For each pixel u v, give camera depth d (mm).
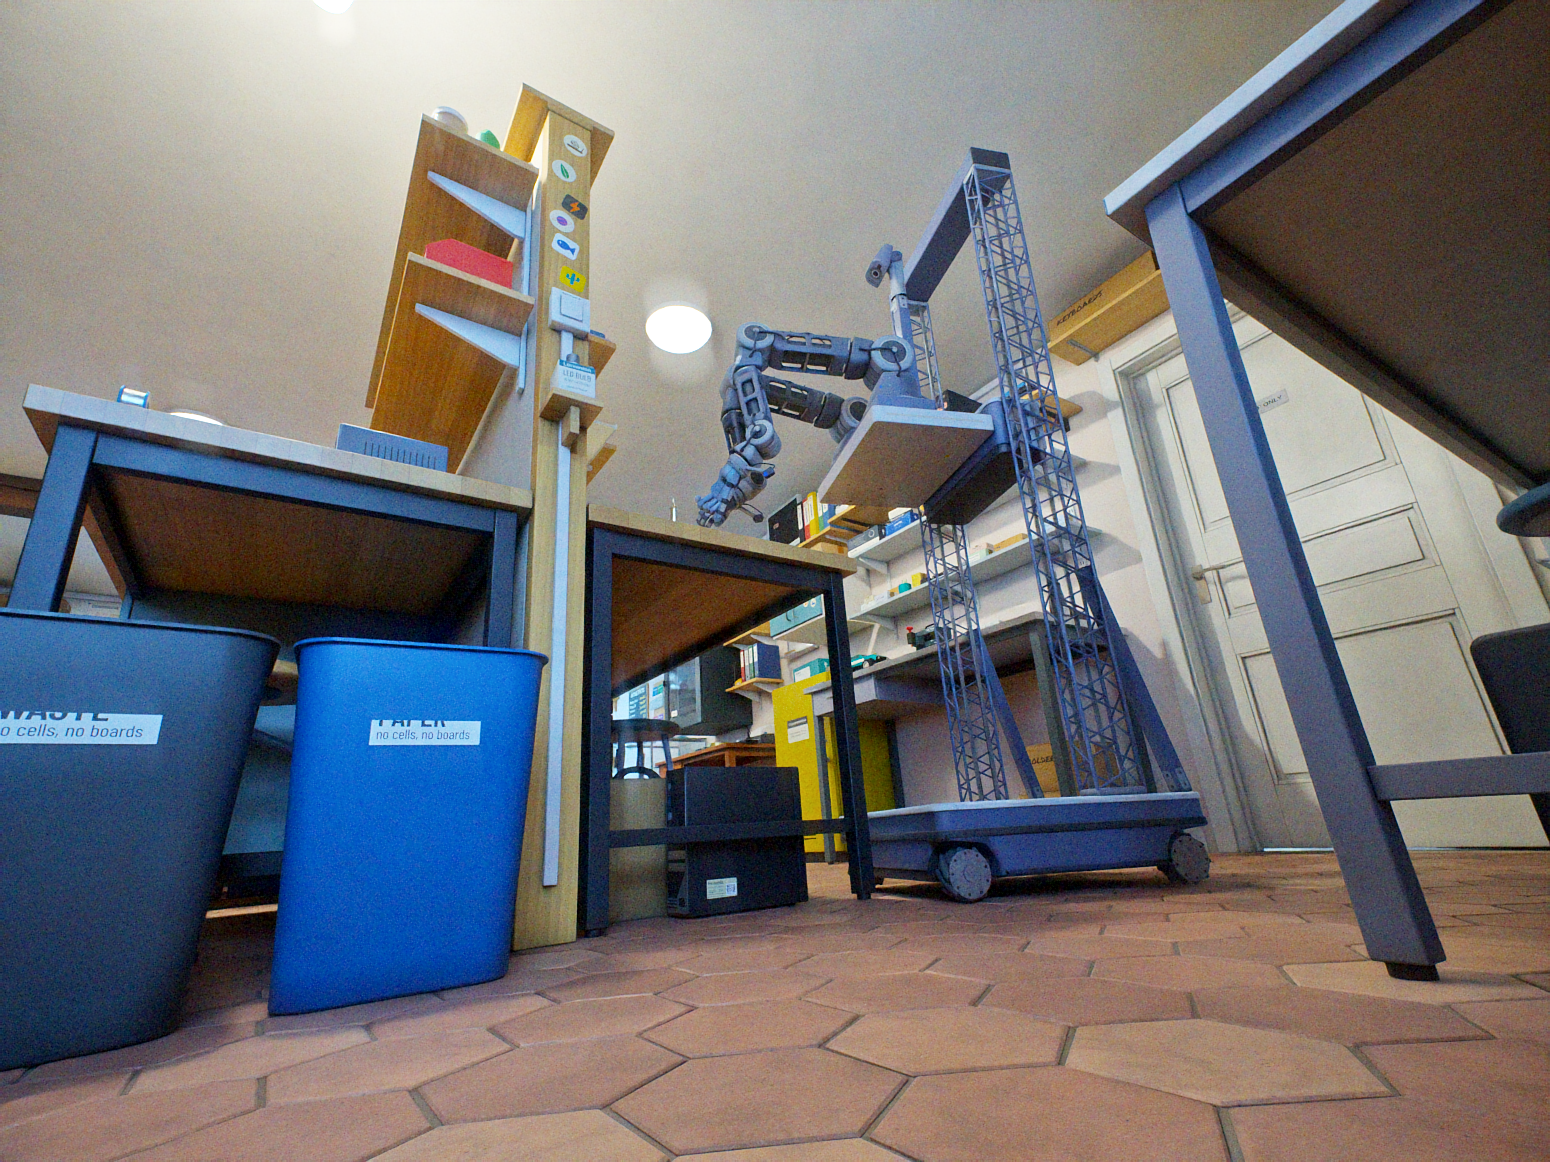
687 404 3769
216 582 1591
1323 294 1072
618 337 3247
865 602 4119
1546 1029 473
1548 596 2034
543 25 2039
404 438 1433
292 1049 614
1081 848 1417
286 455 1140
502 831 893
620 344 3292
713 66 2167
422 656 895
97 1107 507
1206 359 801
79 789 702
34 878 673
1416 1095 374
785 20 2065
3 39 2028
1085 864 1408
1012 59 2215
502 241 1764
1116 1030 499
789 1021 570
